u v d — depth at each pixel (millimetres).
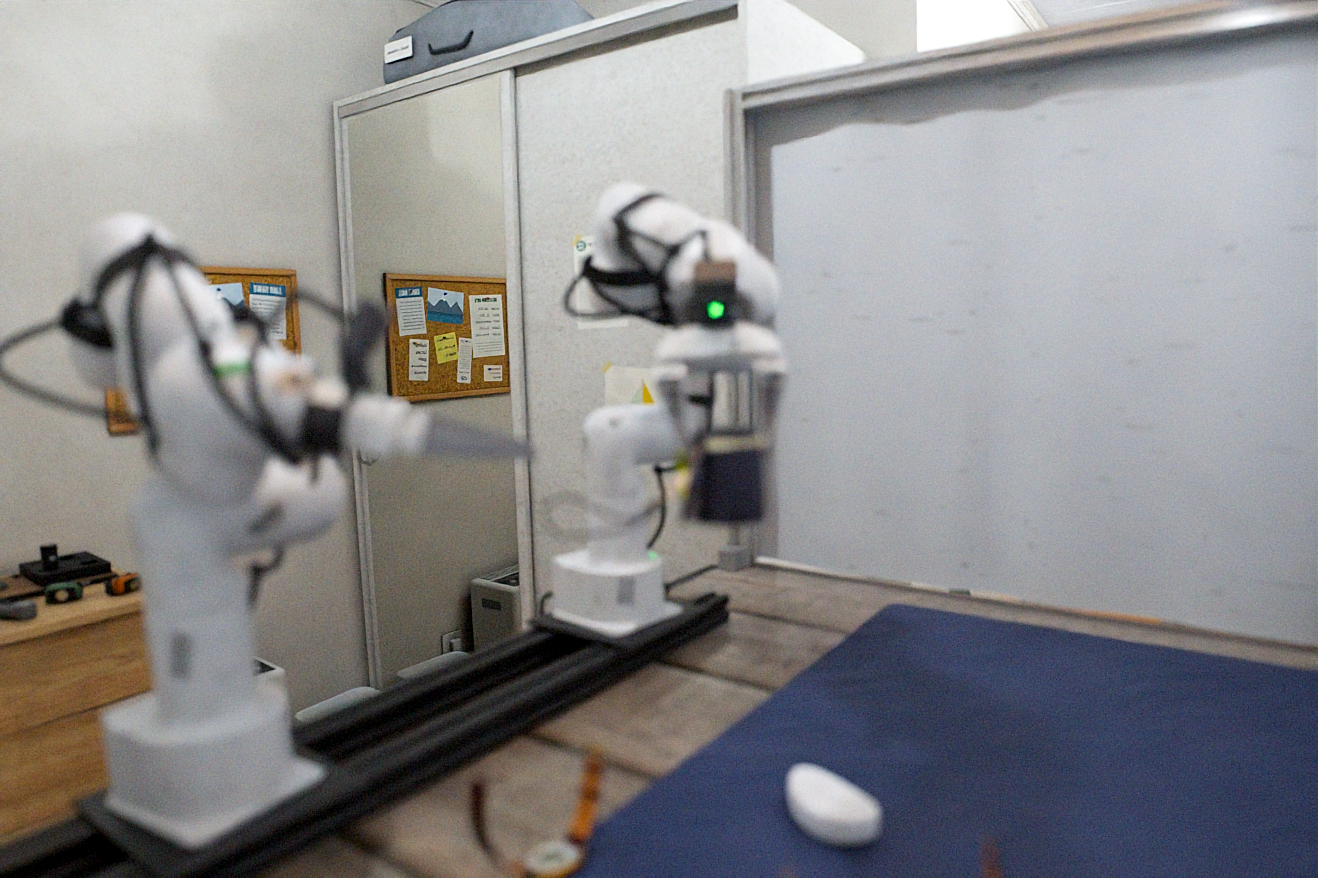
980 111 1263
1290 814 700
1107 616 1220
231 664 670
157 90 1993
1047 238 1227
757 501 682
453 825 734
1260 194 1064
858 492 1445
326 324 2419
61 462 1876
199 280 655
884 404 1408
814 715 935
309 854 690
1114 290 1183
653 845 700
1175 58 1107
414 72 2260
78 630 1525
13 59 1738
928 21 2062
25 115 1768
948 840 694
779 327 1517
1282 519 1087
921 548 1401
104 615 1551
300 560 2392
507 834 720
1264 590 1107
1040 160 1223
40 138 1796
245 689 683
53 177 1824
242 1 2147
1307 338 1050
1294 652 1055
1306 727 853
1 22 1712
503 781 809
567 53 1898
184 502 642
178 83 2033
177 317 609
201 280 664
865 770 813
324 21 2344
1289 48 1025
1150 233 1151
